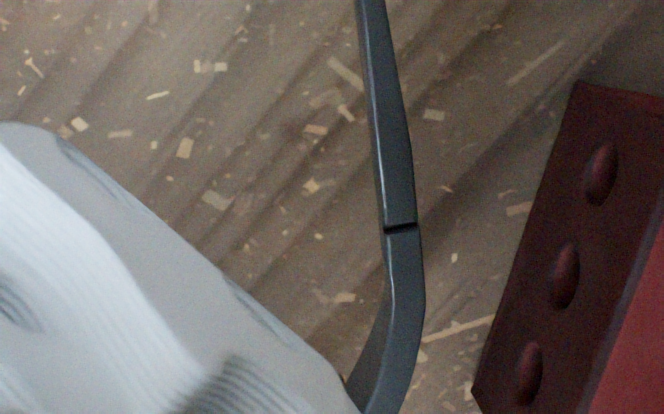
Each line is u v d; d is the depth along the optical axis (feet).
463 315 0.745
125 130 0.679
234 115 0.683
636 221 0.567
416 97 0.693
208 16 0.662
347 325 0.738
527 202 0.724
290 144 0.693
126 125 0.678
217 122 0.683
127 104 0.673
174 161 0.688
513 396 0.680
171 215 0.700
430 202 0.716
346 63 0.681
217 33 0.666
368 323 0.739
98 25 0.656
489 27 0.683
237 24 0.665
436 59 0.686
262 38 0.670
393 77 0.508
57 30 0.654
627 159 0.596
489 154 0.710
